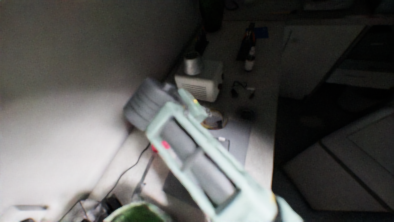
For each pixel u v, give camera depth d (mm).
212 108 670
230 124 608
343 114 1457
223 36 1025
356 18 880
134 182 539
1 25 284
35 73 342
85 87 453
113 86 546
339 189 780
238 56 854
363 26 924
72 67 408
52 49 360
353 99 1350
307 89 1427
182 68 653
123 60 562
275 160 1317
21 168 356
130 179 548
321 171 849
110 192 533
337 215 1043
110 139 588
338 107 1509
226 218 144
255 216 134
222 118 629
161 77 830
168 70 884
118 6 496
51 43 356
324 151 775
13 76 311
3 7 281
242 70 790
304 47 1140
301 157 965
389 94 1169
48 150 399
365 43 993
